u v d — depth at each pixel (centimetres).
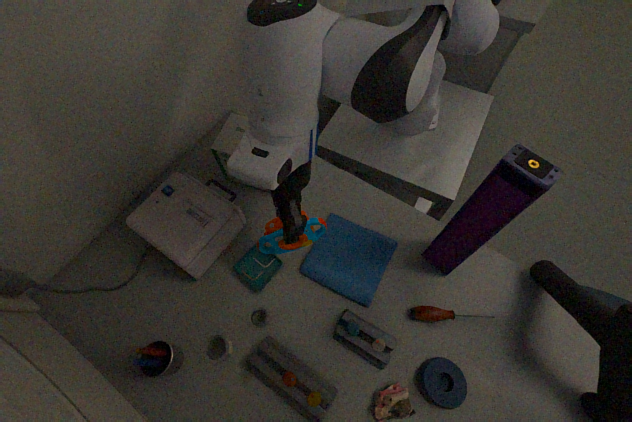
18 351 42.3
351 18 37.2
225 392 54.8
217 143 66.0
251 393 54.6
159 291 63.7
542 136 189.8
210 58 72.7
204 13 65.5
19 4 44.2
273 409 53.4
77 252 68.2
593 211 165.6
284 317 60.4
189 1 61.4
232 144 65.7
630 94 201.2
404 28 34.0
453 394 51.6
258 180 36.3
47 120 51.3
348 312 59.7
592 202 168.0
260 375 55.2
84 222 66.0
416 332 58.3
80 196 62.3
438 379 53.6
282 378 53.3
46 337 48.4
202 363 57.1
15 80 46.5
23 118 49.0
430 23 33.7
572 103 200.9
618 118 193.3
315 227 69.1
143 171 72.5
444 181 94.0
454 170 95.7
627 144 184.3
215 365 56.9
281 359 54.7
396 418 52.2
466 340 57.4
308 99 35.0
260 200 72.8
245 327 59.8
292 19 29.4
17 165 51.4
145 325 60.6
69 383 42.0
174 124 73.4
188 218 60.1
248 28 30.8
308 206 71.6
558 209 166.7
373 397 53.7
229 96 84.4
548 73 214.5
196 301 62.5
